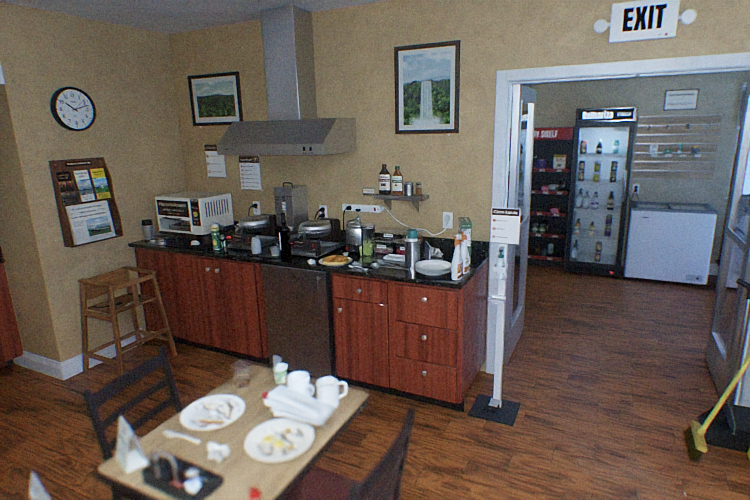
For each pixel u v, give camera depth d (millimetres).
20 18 3110
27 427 2987
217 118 4084
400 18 3206
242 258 3418
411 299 2916
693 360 3612
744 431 2584
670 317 4410
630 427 2841
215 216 3928
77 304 3611
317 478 1811
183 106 4237
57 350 3519
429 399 3128
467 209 3302
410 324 2959
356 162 3601
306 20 3431
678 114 5387
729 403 2705
